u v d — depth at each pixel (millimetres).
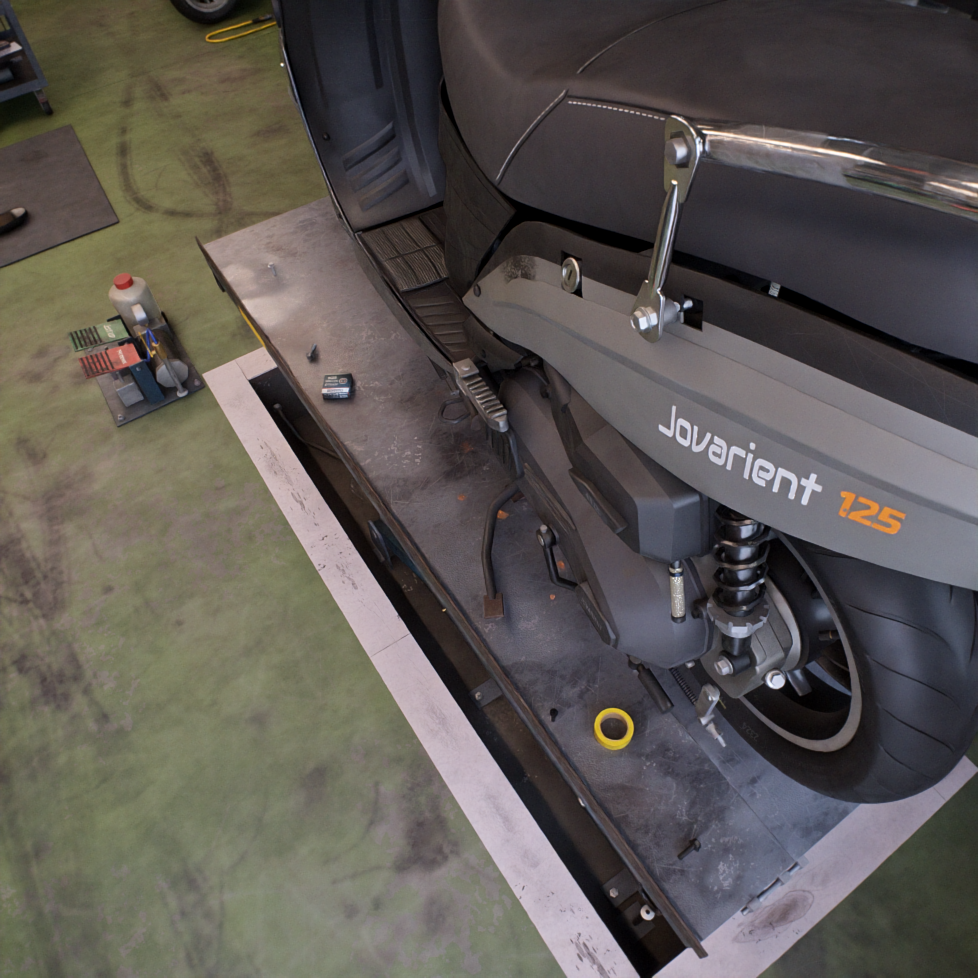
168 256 2514
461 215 863
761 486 497
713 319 471
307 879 1343
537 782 1662
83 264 2516
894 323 372
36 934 1294
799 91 415
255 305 1607
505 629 1125
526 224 658
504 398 946
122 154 2965
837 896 1284
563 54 599
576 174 553
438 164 1227
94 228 2633
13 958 1270
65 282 2460
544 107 570
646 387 554
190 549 1790
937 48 415
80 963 1265
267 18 3726
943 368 369
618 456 679
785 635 749
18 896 1334
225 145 2956
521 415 903
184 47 3591
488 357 874
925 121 371
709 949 1247
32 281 2475
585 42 599
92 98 3307
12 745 1511
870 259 364
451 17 720
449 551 1211
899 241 350
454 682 1813
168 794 1443
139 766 1478
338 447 1342
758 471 491
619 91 496
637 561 757
